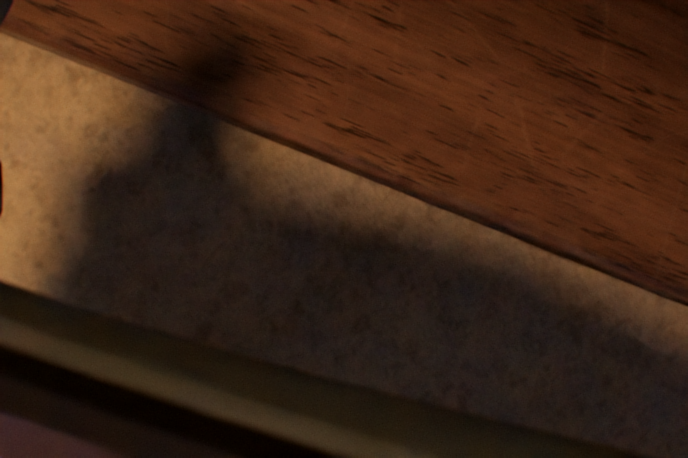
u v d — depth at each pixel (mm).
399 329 401
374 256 396
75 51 328
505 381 414
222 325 382
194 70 338
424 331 403
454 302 406
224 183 378
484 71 364
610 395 427
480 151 366
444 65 360
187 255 377
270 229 384
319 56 348
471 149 365
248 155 380
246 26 341
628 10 377
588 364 423
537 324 416
